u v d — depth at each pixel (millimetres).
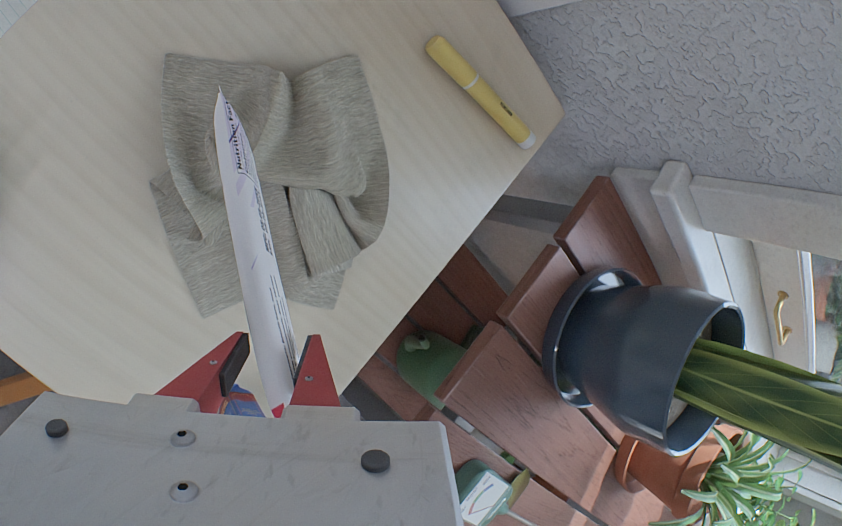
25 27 211
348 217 323
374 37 333
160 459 90
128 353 283
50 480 75
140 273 280
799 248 371
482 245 1033
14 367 789
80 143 246
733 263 518
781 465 897
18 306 238
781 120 310
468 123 389
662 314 382
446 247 400
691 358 387
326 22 313
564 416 515
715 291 503
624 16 346
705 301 378
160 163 276
